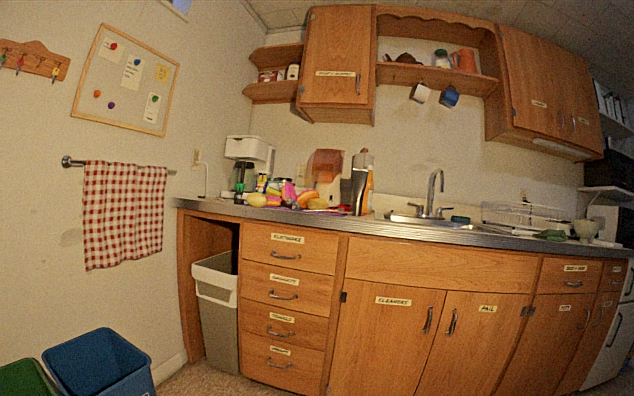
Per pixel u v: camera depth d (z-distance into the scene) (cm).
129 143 71.2
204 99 107.7
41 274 38.8
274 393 99.0
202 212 98.2
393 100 132.9
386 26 119.8
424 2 99.2
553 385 60.3
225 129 130.2
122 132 67.0
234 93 131.4
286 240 87.4
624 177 70.7
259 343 92.9
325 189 123.9
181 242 102.1
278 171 151.8
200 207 92.7
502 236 66.8
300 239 86.1
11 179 27.8
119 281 71.3
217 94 116.6
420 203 130.7
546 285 64.3
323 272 84.7
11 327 23.2
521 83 85.2
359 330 82.6
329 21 107.0
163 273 95.5
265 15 129.7
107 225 60.0
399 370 79.5
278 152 151.3
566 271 61.5
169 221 98.0
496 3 77.6
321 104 112.6
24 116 28.2
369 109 108.4
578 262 59.6
